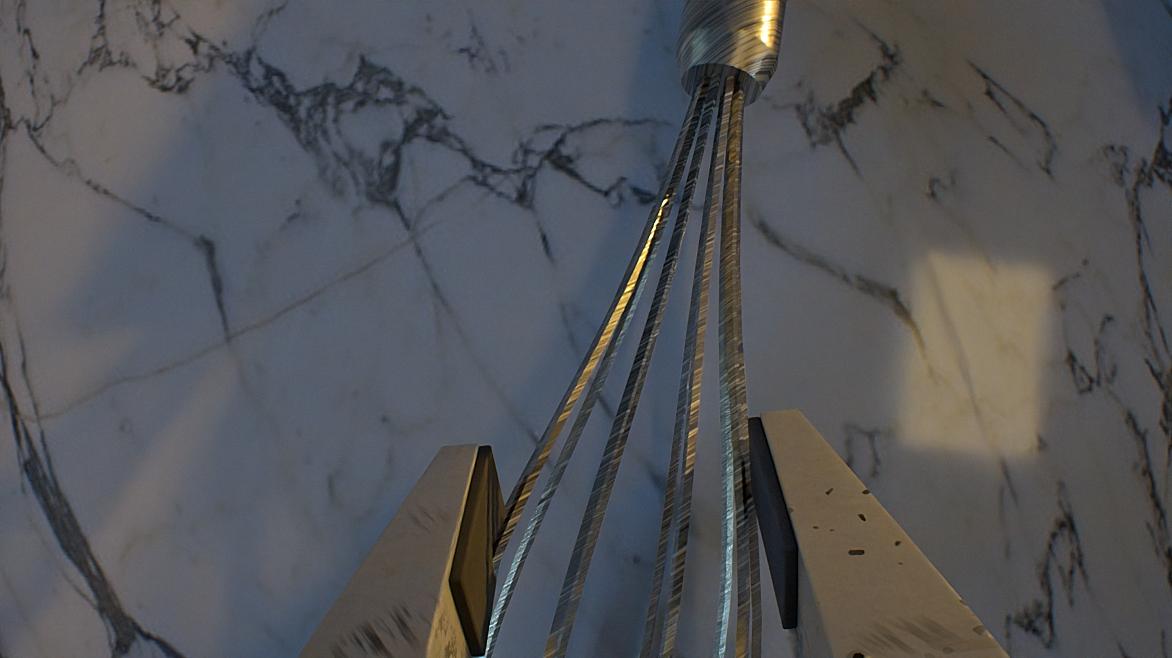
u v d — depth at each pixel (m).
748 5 0.159
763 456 0.122
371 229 0.180
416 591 0.104
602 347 0.141
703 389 0.171
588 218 0.179
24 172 0.186
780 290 0.175
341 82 0.188
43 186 0.185
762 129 0.183
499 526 0.134
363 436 0.171
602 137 0.183
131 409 0.173
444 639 0.101
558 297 0.176
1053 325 0.172
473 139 0.184
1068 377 0.170
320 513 0.168
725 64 0.158
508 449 0.170
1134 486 0.164
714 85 0.160
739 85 0.162
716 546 0.165
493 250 0.178
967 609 0.088
